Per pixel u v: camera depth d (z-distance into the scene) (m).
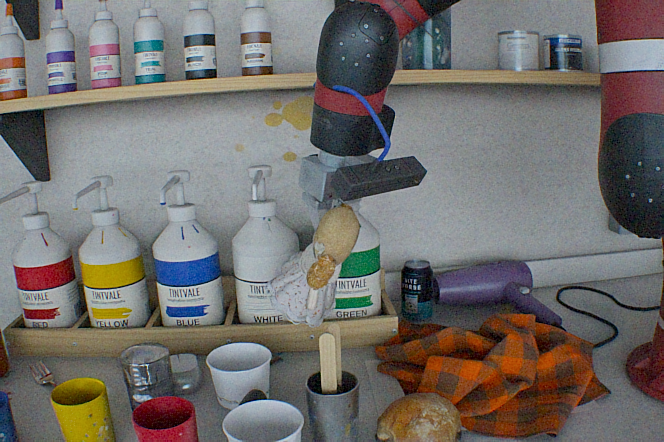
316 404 0.585
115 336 0.841
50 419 0.654
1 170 0.968
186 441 0.537
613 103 0.492
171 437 0.524
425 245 1.065
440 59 0.843
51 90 0.830
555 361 0.722
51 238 0.855
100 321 0.852
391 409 0.601
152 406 0.578
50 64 0.819
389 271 1.064
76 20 0.921
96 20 0.808
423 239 1.062
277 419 0.607
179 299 0.851
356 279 0.865
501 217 1.065
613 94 0.490
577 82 0.816
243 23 0.838
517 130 1.029
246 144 0.997
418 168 0.651
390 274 1.055
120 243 0.849
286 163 1.011
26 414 0.660
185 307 0.854
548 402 0.638
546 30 0.990
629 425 0.589
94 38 0.799
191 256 0.841
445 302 0.980
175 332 0.846
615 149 0.500
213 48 0.831
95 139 0.972
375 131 0.652
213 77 0.840
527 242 1.081
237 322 0.944
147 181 0.997
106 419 0.590
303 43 0.966
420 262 0.977
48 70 0.824
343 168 0.596
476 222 1.063
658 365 0.664
